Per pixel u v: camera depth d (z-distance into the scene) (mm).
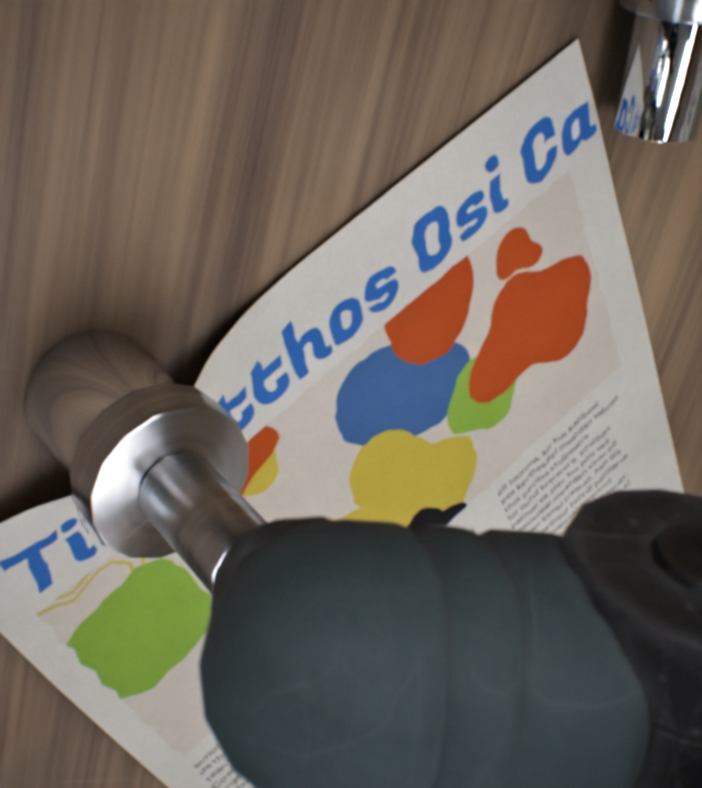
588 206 237
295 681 50
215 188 184
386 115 197
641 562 56
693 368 291
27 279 172
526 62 210
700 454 313
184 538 153
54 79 160
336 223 201
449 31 196
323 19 181
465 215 217
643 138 215
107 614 211
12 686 208
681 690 51
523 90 211
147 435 160
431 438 242
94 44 161
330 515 235
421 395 234
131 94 168
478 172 214
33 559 195
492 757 51
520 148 217
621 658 52
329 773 50
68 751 224
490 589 53
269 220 193
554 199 230
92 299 180
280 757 51
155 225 180
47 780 224
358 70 189
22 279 171
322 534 56
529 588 54
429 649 51
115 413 162
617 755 52
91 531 199
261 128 183
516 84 211
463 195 215
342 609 51
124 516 164
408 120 200
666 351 280
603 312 257
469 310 230
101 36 161
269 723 51
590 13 213
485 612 52
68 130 165
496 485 263
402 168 204
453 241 219
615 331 263
